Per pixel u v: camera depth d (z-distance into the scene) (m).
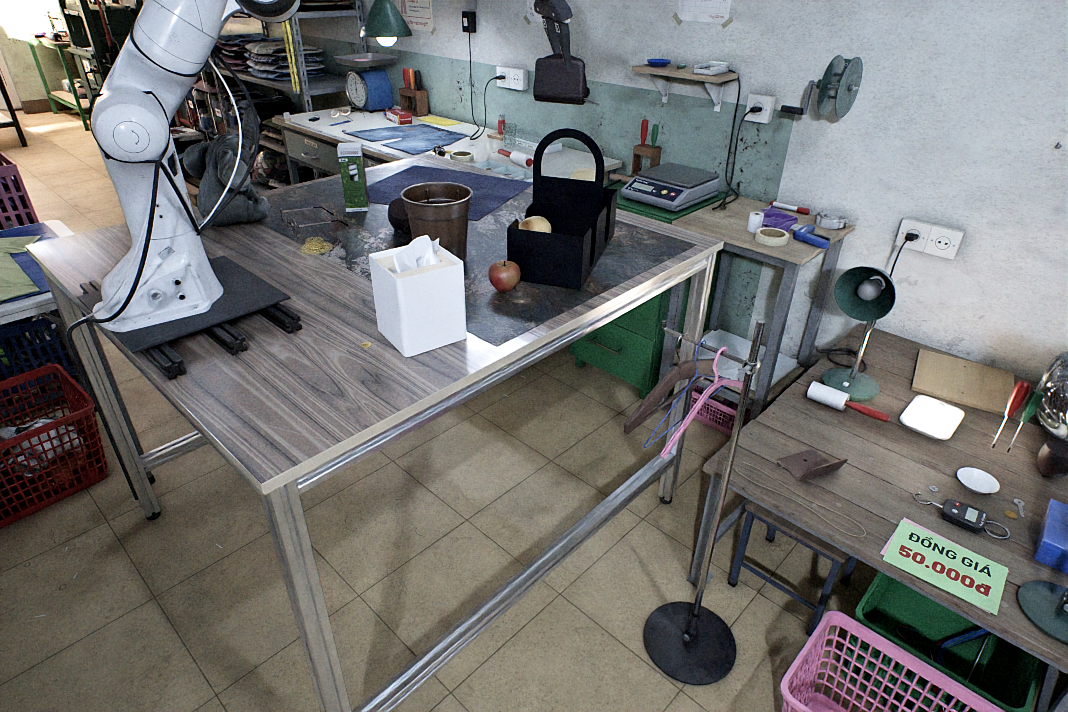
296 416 1.005
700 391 2.680
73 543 1.950
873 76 1.990
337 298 1.353
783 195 2.325
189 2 1.018
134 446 1.902
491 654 1.658
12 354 2.399
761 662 1.650
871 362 2.052
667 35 2.408
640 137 2.654
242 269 1.384
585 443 2.387
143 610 1.755
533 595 1.814
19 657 1.633
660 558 1.933
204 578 1.847
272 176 4.328
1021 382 1.547
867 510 1.499
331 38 3.918
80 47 5.761
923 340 2.174
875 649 1.517
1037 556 1.369
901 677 1.399
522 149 2.899
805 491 1.547
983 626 1.290
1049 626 1.224
